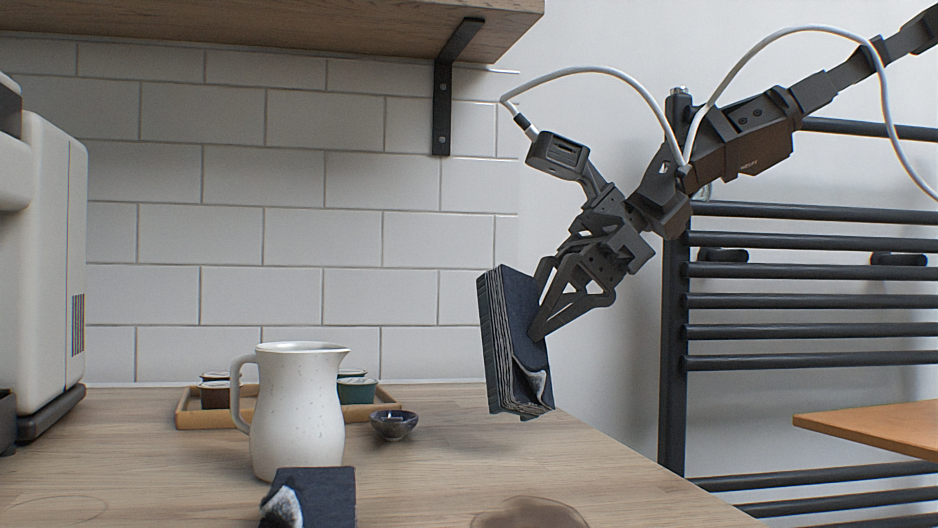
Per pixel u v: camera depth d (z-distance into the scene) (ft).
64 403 2.219
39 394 1.953
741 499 3.559
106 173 2.852
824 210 3.248
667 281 3.166
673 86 3.450
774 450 3.600
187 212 2.925
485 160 3.210
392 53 3.058
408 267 3.136
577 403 3.352
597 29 3.358
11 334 1.895
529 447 2.083
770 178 3.578
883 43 2.013
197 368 2.940
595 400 3.373
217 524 1.417
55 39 2.797
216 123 2.947
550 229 3.313
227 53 2.954
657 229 2.107
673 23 3.448
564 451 2.044
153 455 1.897
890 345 3.759
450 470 1.837
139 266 2.884
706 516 1.518
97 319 2.849
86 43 2.827
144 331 2.891
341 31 2.767
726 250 3.318
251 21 2.656
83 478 1.676
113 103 2.854
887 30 3.740
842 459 3.696
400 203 3.125
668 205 2.036
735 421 3.545
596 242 1.976
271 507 1.105
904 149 3.769
